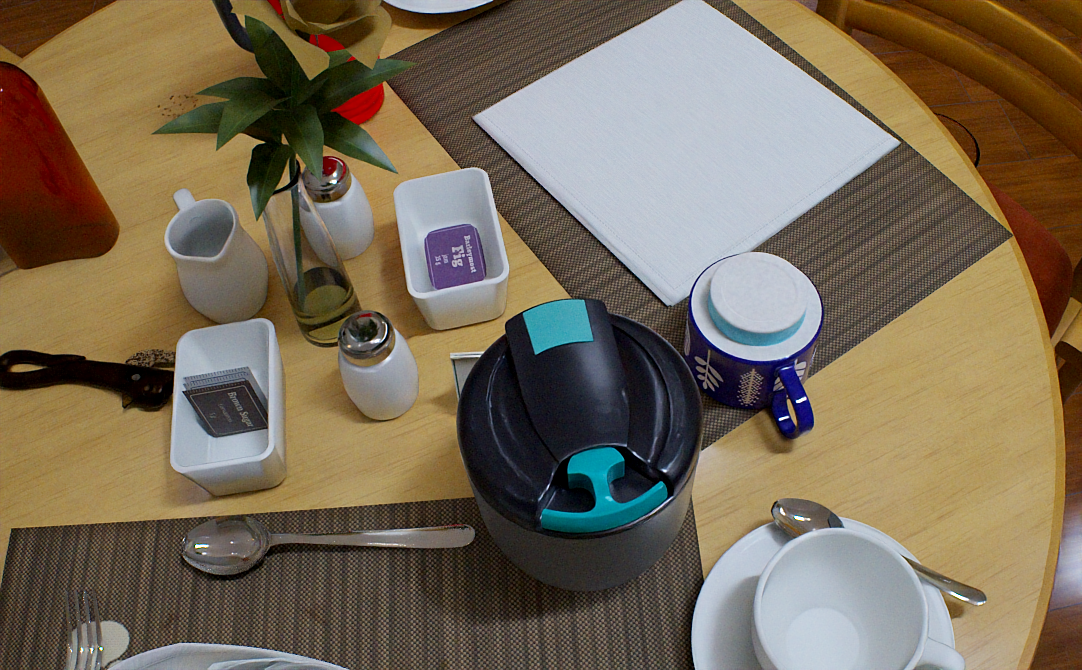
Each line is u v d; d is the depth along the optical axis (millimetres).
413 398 641
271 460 586
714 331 600
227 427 625
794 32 826
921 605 490
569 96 786
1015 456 606
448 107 793
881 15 1054
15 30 2068
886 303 671
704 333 600
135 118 815
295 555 595
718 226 707
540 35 836
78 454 640
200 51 856
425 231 717
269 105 479
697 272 686
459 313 659
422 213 708
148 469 632
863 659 528
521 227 722
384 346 592
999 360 644
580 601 572
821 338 659
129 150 794
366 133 531
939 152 746
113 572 593
